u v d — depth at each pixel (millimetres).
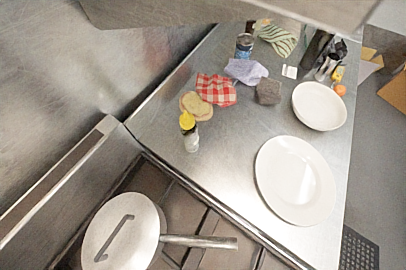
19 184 327
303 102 668
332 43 816
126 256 316
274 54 825
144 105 519
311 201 481
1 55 238
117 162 459
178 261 440
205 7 165
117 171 475
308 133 607
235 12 152
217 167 530
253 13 144
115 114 470
